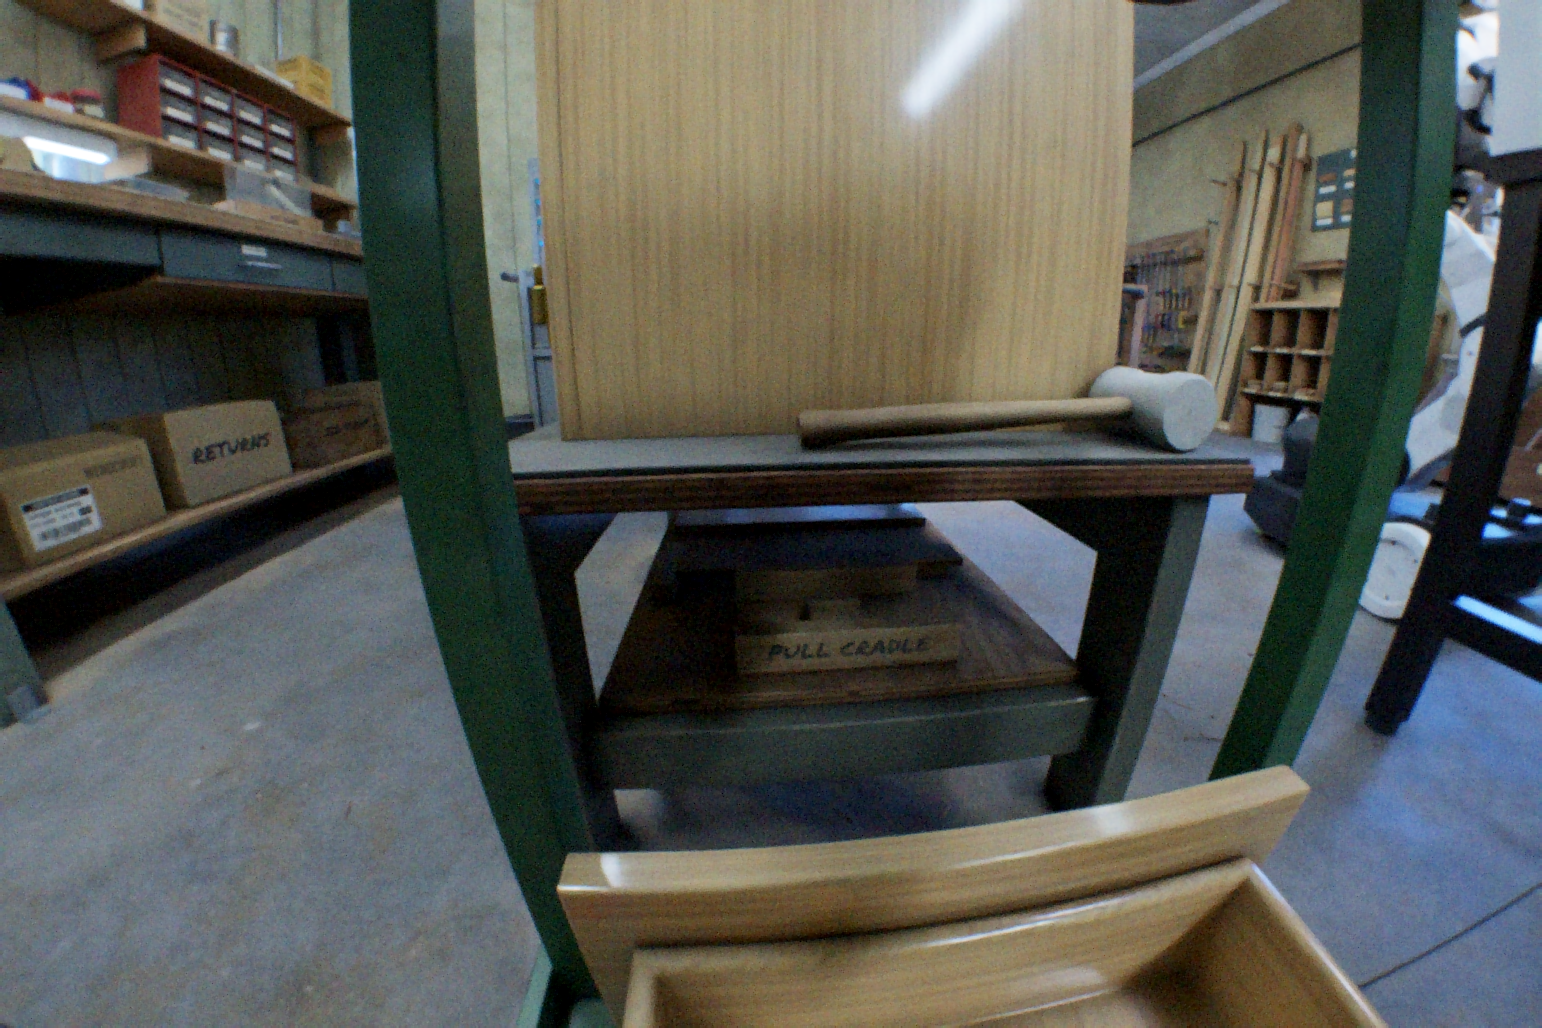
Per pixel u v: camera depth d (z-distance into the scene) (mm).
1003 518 1568
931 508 1672
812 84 368
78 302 847
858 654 501
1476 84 589
